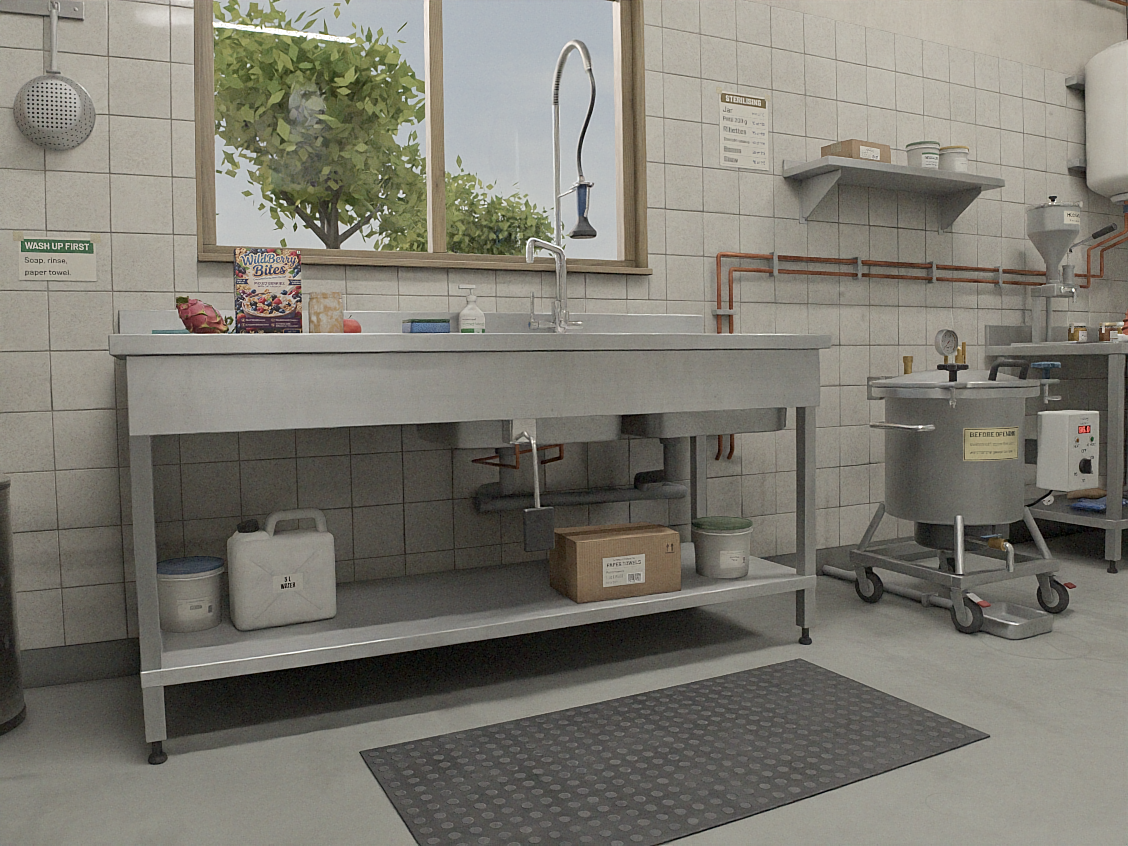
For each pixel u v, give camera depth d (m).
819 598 2.971
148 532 1.738
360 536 2.546
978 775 1.652
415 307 2.591
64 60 2.170
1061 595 2.672
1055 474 2.632
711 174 3.018
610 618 2.197
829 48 3.224
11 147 2.128
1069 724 1.867
